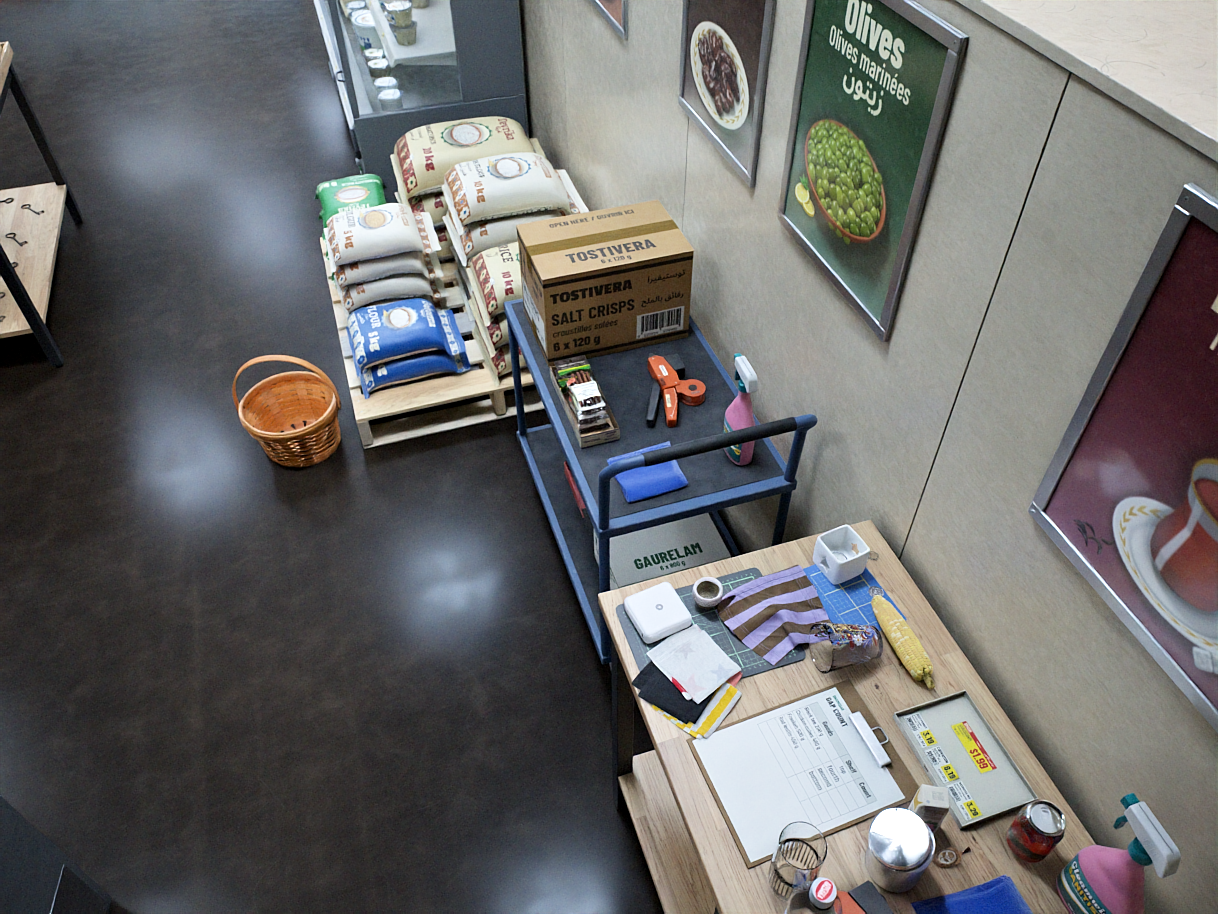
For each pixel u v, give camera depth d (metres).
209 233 4.311
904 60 1.479
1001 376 1.438
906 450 1.759
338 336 3.763
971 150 1.384
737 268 2.337
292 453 3.170
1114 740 1.381
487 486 3.177
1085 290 1.230
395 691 2.624
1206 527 1.122
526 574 2.912
